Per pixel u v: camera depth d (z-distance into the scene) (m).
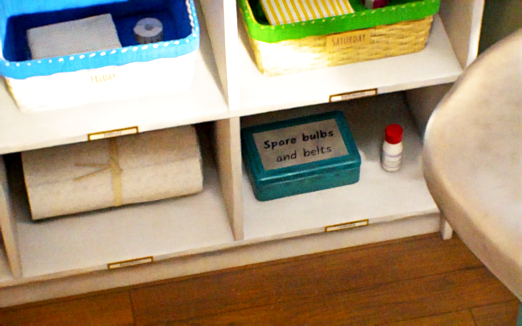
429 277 2.437
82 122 2.126
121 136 2.340
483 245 1.260
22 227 2.400
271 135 2.456
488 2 2.214
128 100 2.157
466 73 1.359
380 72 2.192
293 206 2.424
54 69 2.058
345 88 2.169
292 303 2.403
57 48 2.173
